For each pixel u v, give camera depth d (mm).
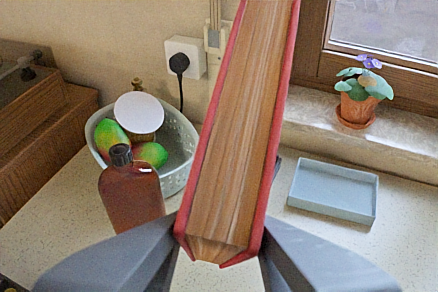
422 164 684
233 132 130
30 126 766
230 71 138
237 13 146
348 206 644
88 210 645
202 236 115
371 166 743
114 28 795
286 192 680
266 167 121
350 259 84
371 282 70
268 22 150
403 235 592
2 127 691
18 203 766
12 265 546
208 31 664
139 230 108
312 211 642
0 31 985
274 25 149
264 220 114
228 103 133
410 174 712
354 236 596
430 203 647
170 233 116
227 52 138
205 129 124
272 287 110
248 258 119
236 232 116
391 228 605
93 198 669
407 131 706
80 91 924
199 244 145
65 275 71
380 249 572
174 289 525
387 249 572
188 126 702
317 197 663
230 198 121
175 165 736
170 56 733
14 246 576
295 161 747
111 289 68
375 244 581
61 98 840
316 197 663
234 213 119
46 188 688
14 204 755
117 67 873
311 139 767
